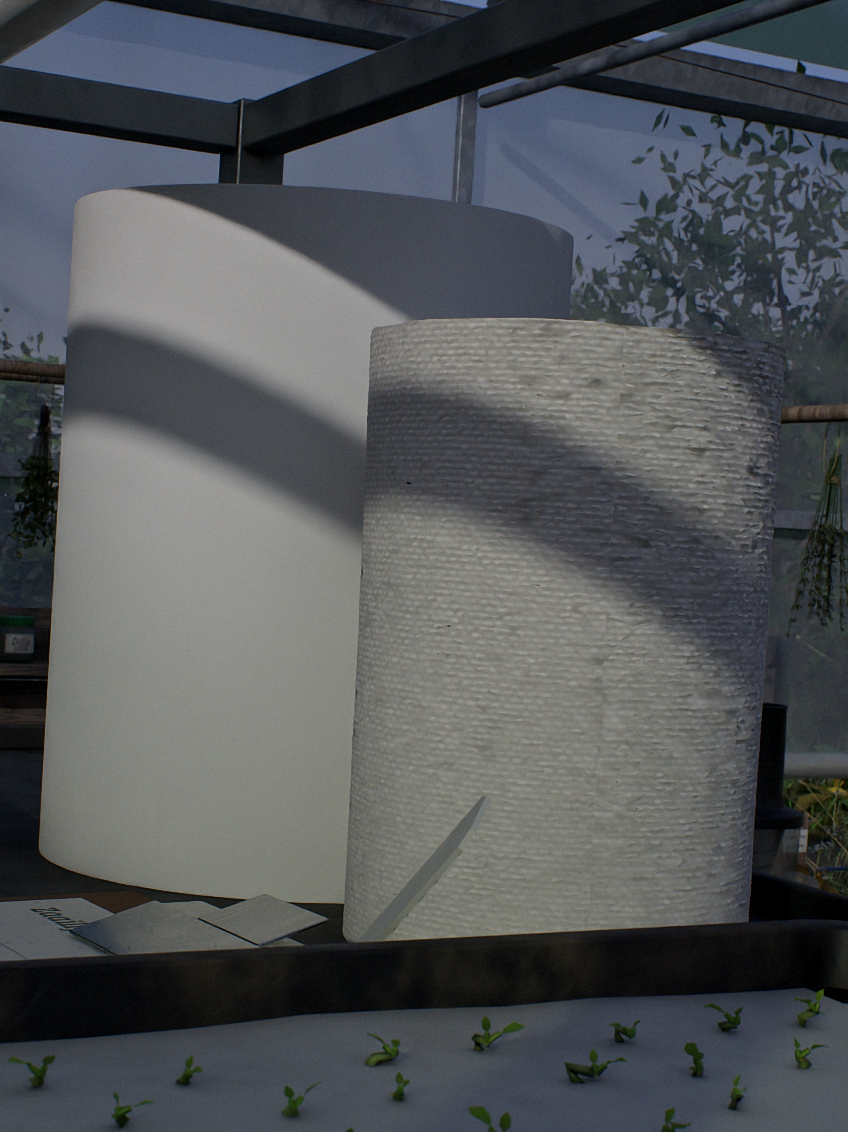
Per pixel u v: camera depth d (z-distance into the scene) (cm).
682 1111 32.2
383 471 63.5
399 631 62.3
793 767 501.5
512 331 59.9
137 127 113.0
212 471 71.0
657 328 59.7
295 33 427.2
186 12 414.9
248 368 70.7
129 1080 32.4
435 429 61.3
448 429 61.0
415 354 62.1
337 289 70.5
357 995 37.4
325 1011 37.0
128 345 72.9
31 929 62.1
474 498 60.4
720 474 61.0
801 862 468.3
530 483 59.7
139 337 72.5
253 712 70.7
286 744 70.7
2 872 73.4
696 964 41.1
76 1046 34.3
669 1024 37.7
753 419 61.9
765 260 1019.7
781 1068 35.4
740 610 62.0
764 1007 40.2
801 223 974.5
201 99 114.8
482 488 60.2
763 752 279.5
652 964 40.6
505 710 59.9
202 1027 35.8
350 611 70.9
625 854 59.9
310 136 111.0
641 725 60.0
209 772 71.0
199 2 406.2
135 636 72.3
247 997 36.3
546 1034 36.8
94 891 70.8
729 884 62.4
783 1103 33.1
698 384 60.3
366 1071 33.4
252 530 70.7
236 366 70.8
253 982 36.4
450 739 60.7
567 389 59.5
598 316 1097.9
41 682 385.6
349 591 70.9
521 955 39.2
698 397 60.3
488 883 60.1
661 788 60.3
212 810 71.0
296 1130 30.1
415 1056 34.7
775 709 279.8
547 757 59.7
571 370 59.5
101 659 73.4
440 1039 35.9
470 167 443.8
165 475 71.7
